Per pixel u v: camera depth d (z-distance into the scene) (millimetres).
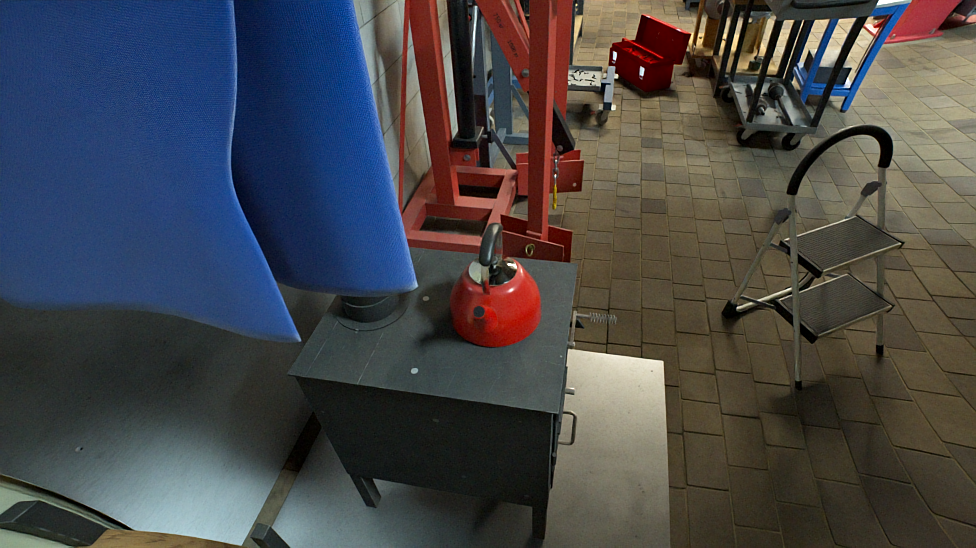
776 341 1814
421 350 1012
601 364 1762
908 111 3119
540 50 1418
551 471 1218
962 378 1675
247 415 1279
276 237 533
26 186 465
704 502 1396
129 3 327
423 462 1154
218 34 327
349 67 397
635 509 1389
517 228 1991
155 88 364
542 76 1465
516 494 1177
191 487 1105
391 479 1255
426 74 1820
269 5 365
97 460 894
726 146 2878
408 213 2163
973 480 1441
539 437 981
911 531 1337
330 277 560
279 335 536
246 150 460
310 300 1522
